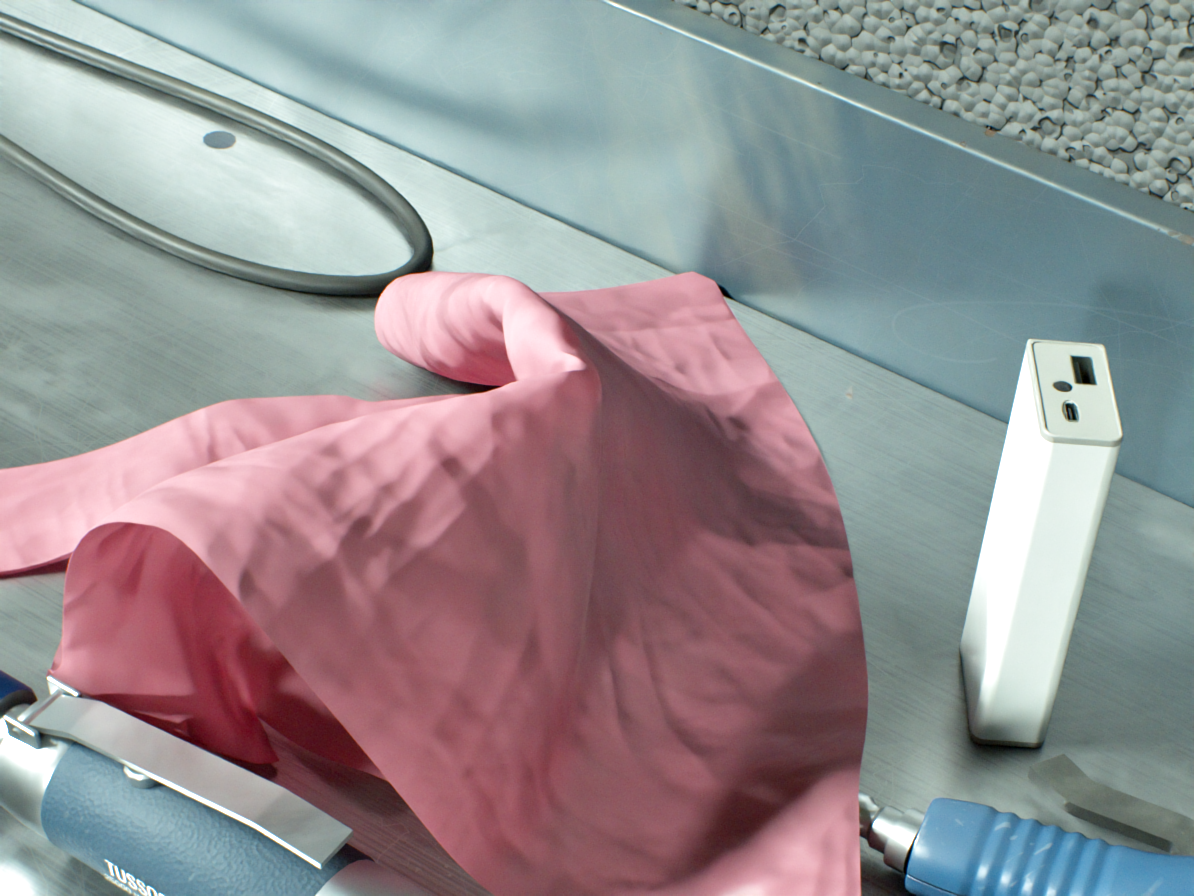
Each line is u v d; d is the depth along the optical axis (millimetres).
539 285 900
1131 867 685
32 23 1002
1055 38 806
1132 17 788
